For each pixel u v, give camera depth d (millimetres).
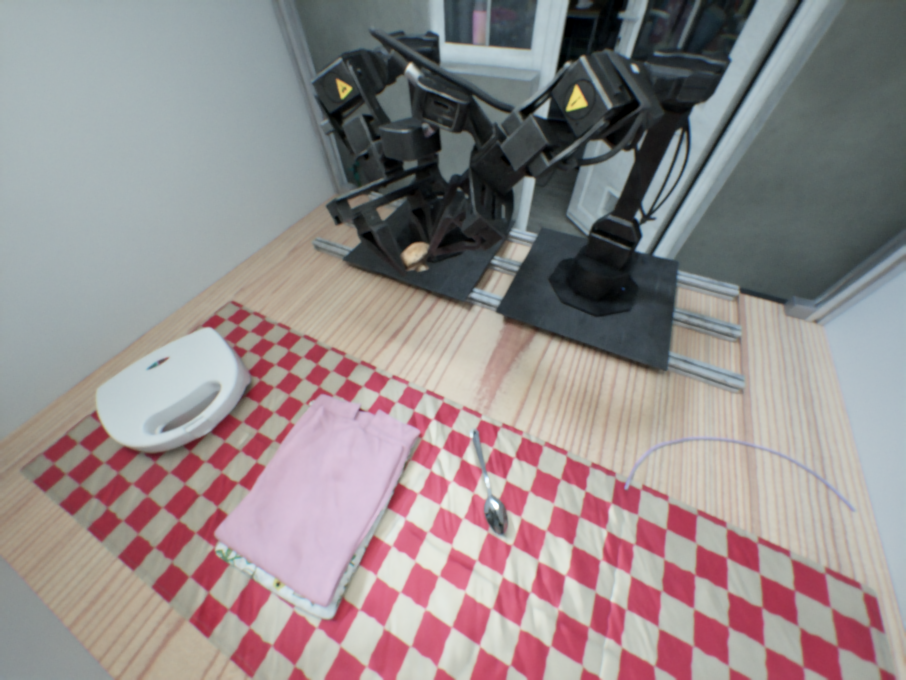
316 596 428
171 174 722
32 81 518
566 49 3914
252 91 811
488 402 652
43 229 581
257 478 570
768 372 680
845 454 575
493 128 288
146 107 648
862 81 969
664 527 511
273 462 536
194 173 760
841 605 449
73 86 556
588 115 258
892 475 511
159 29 626
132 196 675
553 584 470
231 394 613
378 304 827
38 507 549
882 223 1174
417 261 411
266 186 930
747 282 1529
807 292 1446
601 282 714
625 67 271
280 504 513
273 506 510
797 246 1339
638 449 588
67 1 521
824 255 1320
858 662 415
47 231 587
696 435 601
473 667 420
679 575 474
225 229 868
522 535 509
